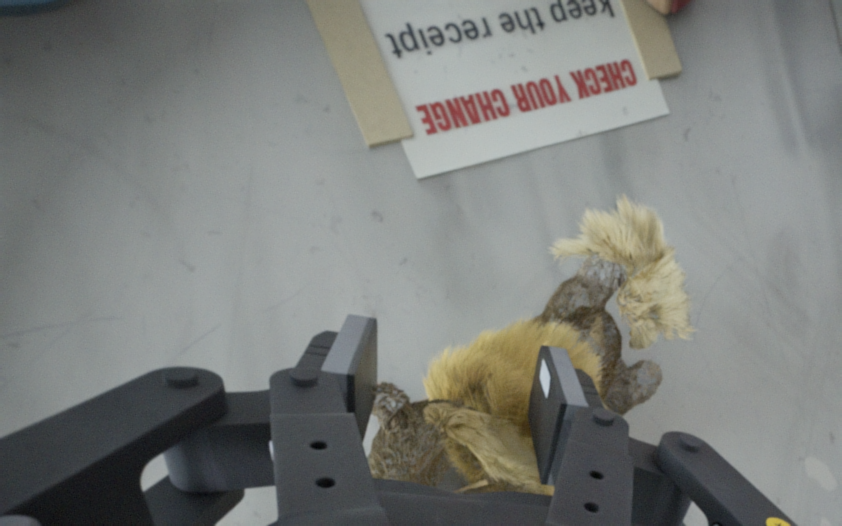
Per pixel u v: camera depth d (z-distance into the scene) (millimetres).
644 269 177
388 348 197
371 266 196
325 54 195
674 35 233
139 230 177
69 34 175
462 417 131
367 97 196
